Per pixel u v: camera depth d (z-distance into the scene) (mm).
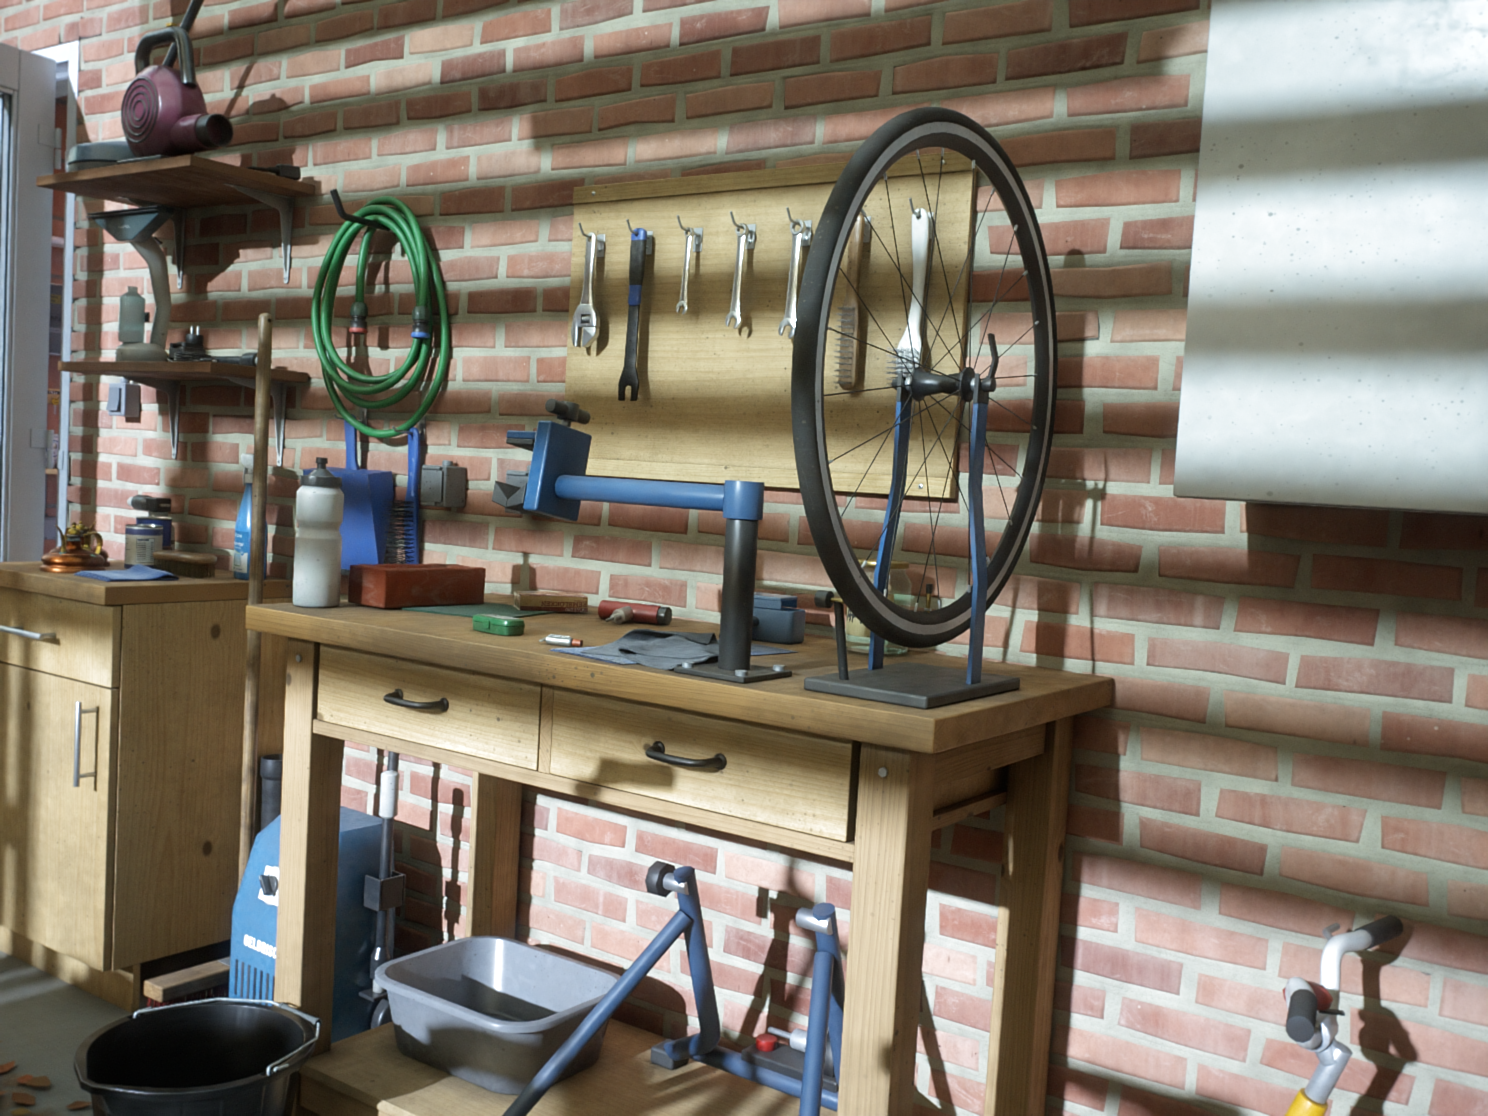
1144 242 1963
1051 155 2040
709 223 2376
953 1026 2162
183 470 3303
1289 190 1559
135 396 3388
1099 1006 2022
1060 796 2002
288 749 2282
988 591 1887
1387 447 1506
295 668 2267
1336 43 1528
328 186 2980
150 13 3353
